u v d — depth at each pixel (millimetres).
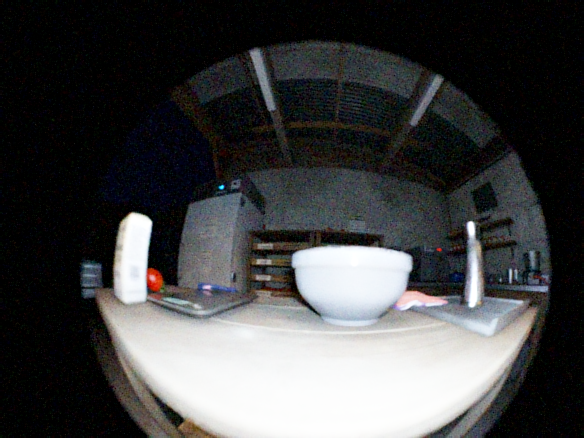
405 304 316
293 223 2009
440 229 1968
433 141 1213
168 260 4094
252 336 156
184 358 78
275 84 543
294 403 63
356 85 718
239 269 1434
